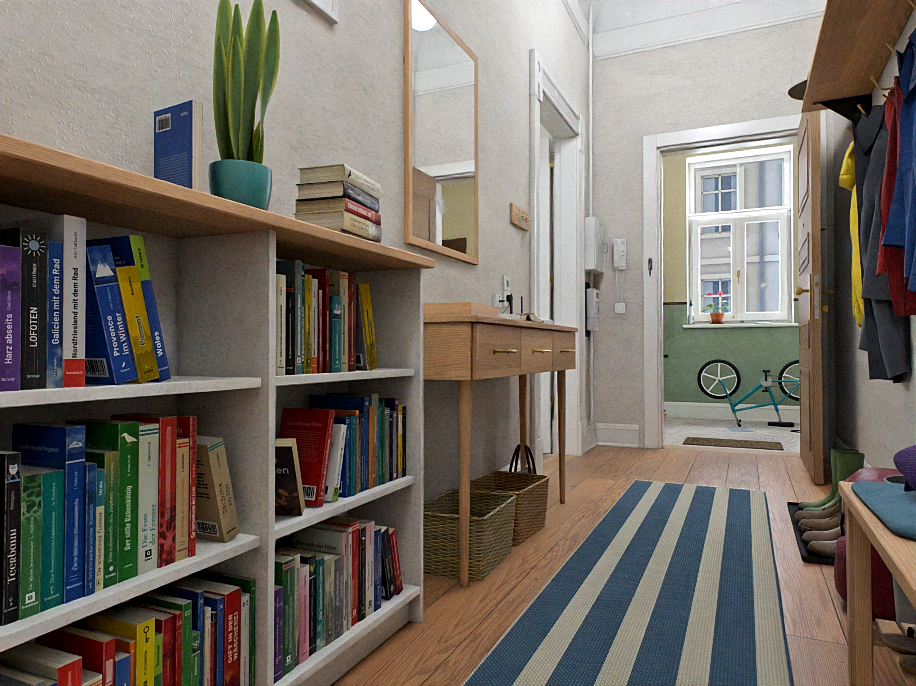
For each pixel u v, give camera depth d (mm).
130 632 942
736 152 6607
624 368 4771
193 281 1241
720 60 4522
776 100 4369
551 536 2469
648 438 4670
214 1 1395
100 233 1110
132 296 951
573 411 4364
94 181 834
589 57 4676
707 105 4554
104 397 881
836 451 2775
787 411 6336
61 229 862
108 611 987
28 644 901
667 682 1381
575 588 1918
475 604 1812
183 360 1249
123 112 1188
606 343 4830
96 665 896
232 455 1193
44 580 834
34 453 888
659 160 4697
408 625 1675
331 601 1368
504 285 3036
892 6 2218
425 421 2293
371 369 1553
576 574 2036
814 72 2733
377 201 1591
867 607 1335
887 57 2601
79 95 1111
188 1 1330
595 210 4880
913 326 2251
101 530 905
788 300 6564
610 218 4831
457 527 2000
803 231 3893
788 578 2025
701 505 2943
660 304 4705
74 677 852
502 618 1718
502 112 3052
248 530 1174
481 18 2814
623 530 2532
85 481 884
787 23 4349
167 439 1008
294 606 1258
